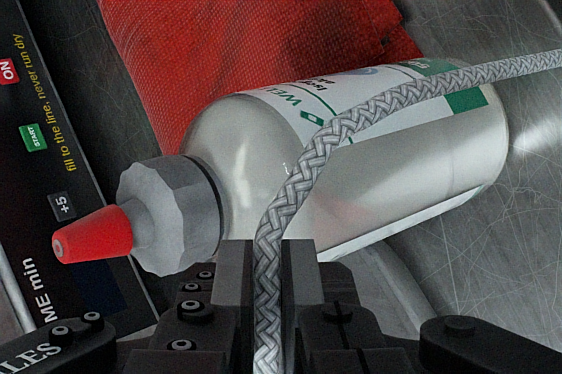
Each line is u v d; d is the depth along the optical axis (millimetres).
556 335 297
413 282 333
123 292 457
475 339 118
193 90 389
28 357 111
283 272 148
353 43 328
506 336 119
